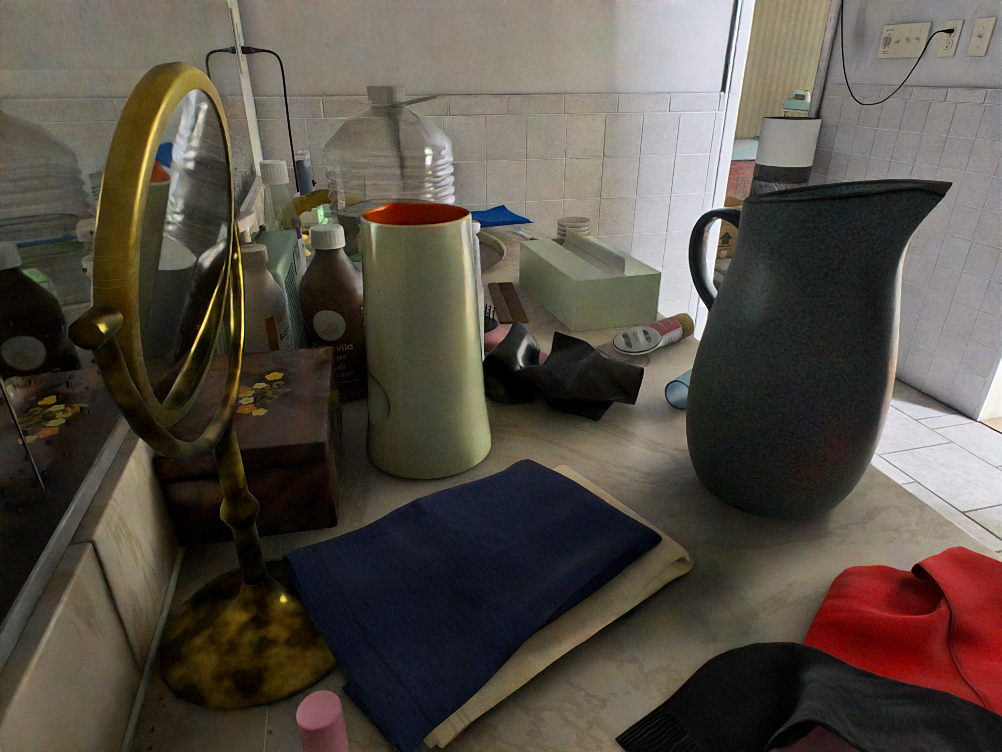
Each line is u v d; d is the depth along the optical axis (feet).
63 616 0.896
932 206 1.217
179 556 1.436
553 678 1.161
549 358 2.240
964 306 7.441
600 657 1.202
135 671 1.128
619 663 1.190
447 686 1.078
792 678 1.131
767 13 15.818
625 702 1.117
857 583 1.317
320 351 1.858
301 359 1.807
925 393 8.092
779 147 8.836
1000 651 1.188
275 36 4.610
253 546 1.161
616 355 2.431
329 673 1.170
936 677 1.122
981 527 5.729
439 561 1.344
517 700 1.120
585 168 5.607
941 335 7.773
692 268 1.652
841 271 1.266
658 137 5.656
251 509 1.124
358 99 4.901
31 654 0.818
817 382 1.332
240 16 4.504
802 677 1.116
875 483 1.709
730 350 1.429
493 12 4.910
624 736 1.047
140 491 1.256
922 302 7.979
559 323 2.783
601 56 5.260
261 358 1.813
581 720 1.086
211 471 1.383
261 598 1.199
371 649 1.185
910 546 1.483
